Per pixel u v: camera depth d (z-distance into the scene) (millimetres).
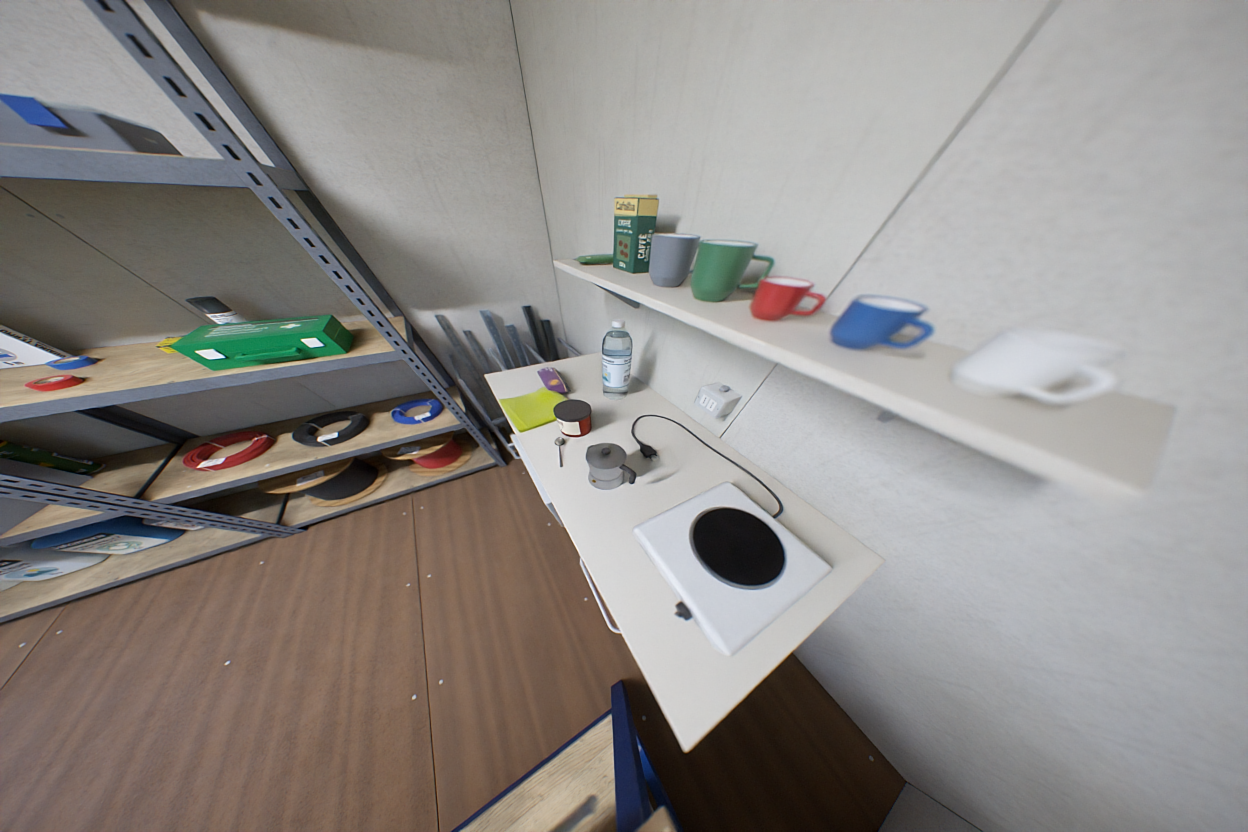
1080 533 284
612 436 718
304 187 662
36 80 478
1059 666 350
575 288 1055
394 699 840
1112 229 202
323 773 728
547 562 1173
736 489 528
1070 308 231
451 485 1470
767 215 388
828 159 310
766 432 581
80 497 725
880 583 519
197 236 681
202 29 504
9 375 626
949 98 232
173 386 632
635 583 441
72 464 856
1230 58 155
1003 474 311
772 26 298
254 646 926
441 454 1375
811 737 807
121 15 332
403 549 1196
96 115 401
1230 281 180
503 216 927
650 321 744
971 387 219
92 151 387
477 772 738
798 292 300
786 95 314
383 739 777
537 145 805
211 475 899
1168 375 210
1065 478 162
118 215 612
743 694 344
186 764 733
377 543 1213
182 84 378
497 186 859
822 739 805
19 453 779
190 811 678
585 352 1304
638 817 363
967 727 507
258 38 532
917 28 229
